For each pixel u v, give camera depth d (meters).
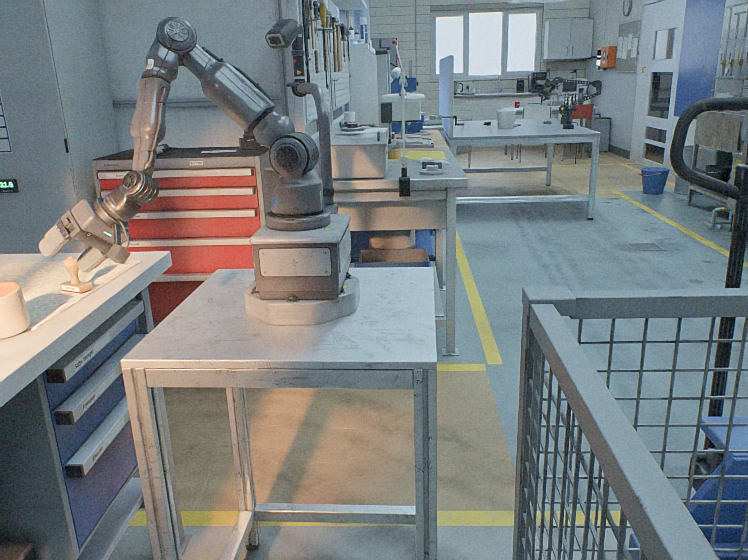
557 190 7.229
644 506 0.526
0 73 2.720
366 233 4.769
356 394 2.756
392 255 3.858
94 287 1.392
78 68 2.913
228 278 1.557
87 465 1.308
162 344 1.179
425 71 11.736
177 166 2.870
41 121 2.776
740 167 1.510
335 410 2.630
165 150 3.033
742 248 1.555
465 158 10.142
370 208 3.394
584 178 7.954
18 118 2.776
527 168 7.453
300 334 1.205
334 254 1.213
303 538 1.909
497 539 1.880
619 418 0.658
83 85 2.955
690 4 7.387
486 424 2.490
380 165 2.860
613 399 0.696
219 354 1.128
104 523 1.665
